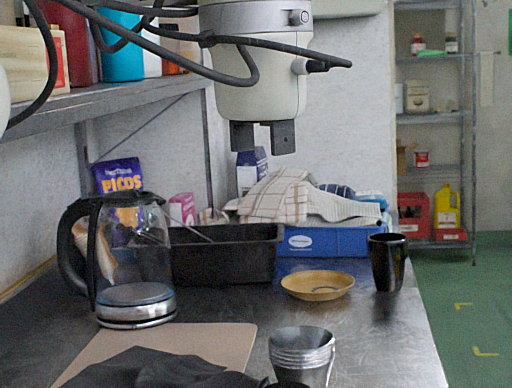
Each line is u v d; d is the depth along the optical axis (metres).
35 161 1.430
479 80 4.885
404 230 4.752
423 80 4.840
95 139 1.777
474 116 4.448
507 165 4.971
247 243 1.477
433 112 4.790
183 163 1.776
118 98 0.897
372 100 1.942
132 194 1.292
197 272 1.514
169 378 1.081
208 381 0.995
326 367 0.989
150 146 1.777
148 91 1.035
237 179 1.857
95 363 1.145
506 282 4.273
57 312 1.420
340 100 1.951
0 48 0.604
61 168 1.559
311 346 1.052
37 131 0.658
